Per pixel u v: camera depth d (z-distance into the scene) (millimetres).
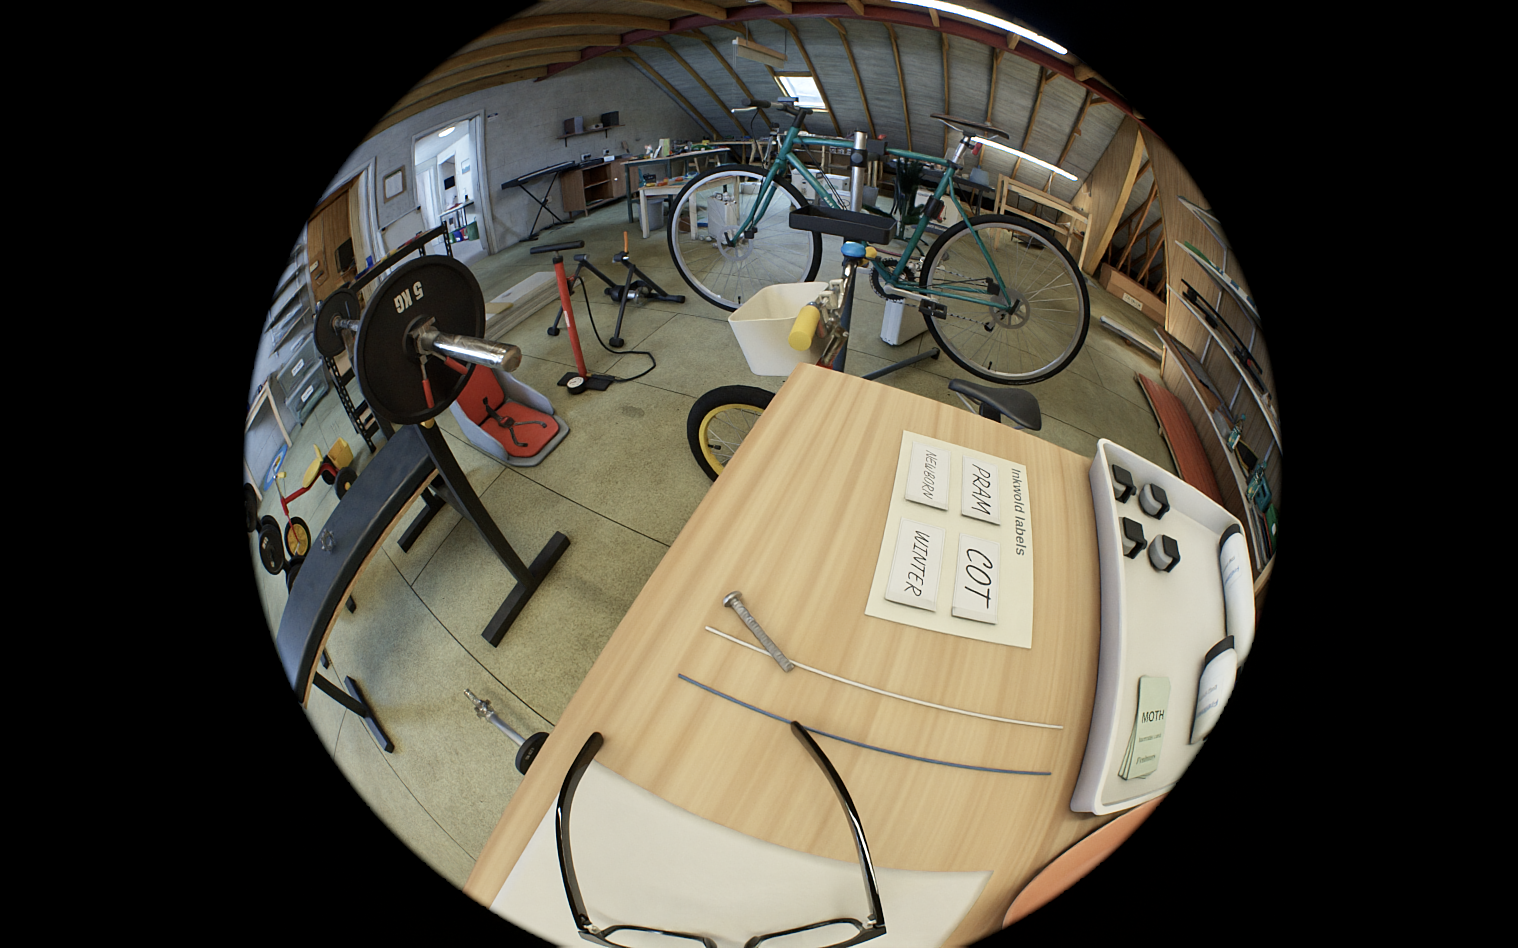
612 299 2182
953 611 245
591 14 1151
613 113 3816
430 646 847
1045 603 246
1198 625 189
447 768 597
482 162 2730
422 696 729
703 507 308
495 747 693
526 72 2132
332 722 465
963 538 286
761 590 264
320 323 582
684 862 139
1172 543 234
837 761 187
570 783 146
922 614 248
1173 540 236
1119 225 3627
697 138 5976
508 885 91
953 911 93
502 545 872
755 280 2418
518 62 1630
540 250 1237
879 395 403
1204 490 1158
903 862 134
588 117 3684
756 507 309
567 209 4283
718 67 3749
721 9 1616
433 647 848
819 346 801
